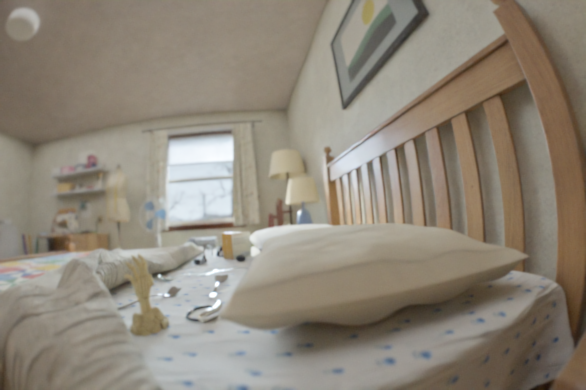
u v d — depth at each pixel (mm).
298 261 280
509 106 395
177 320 334
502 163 404
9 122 1629
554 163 256
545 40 231
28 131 2093
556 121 234
